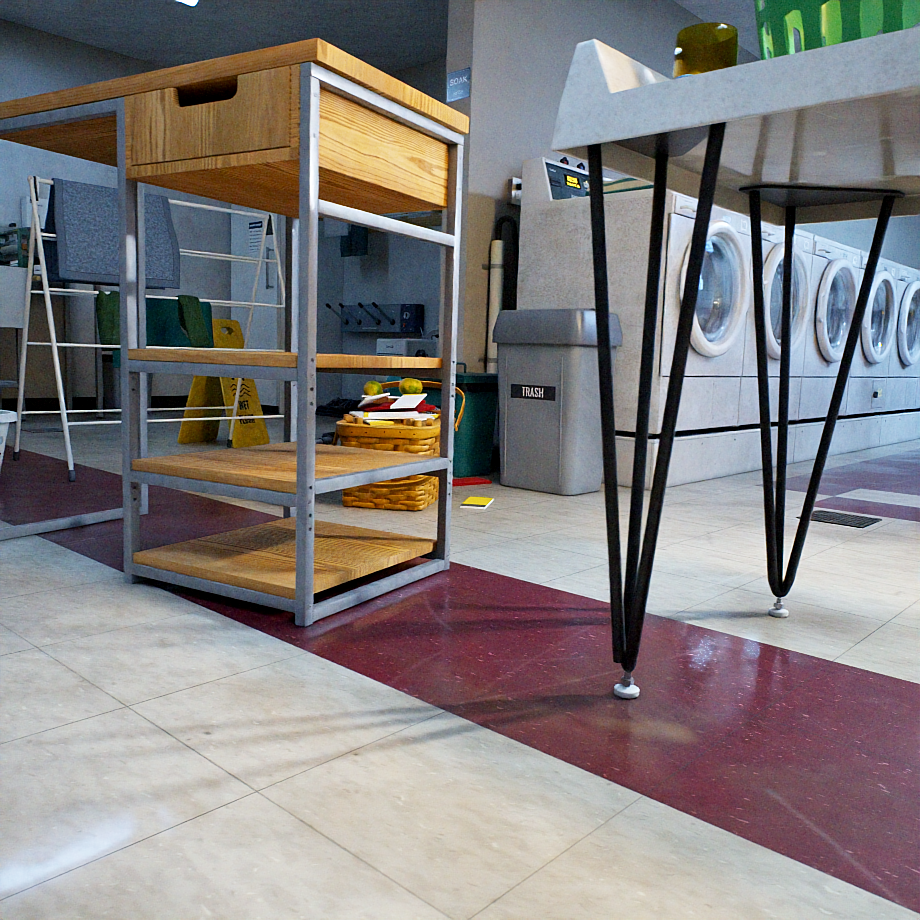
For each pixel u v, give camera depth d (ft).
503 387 10.060
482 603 5.389
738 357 11.537
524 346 9.774
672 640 4.795
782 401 5.327
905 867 2.689
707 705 3.905
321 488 4.835
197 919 2.339
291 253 6.623
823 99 2.895
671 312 10.045
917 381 18.342
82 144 6.506
